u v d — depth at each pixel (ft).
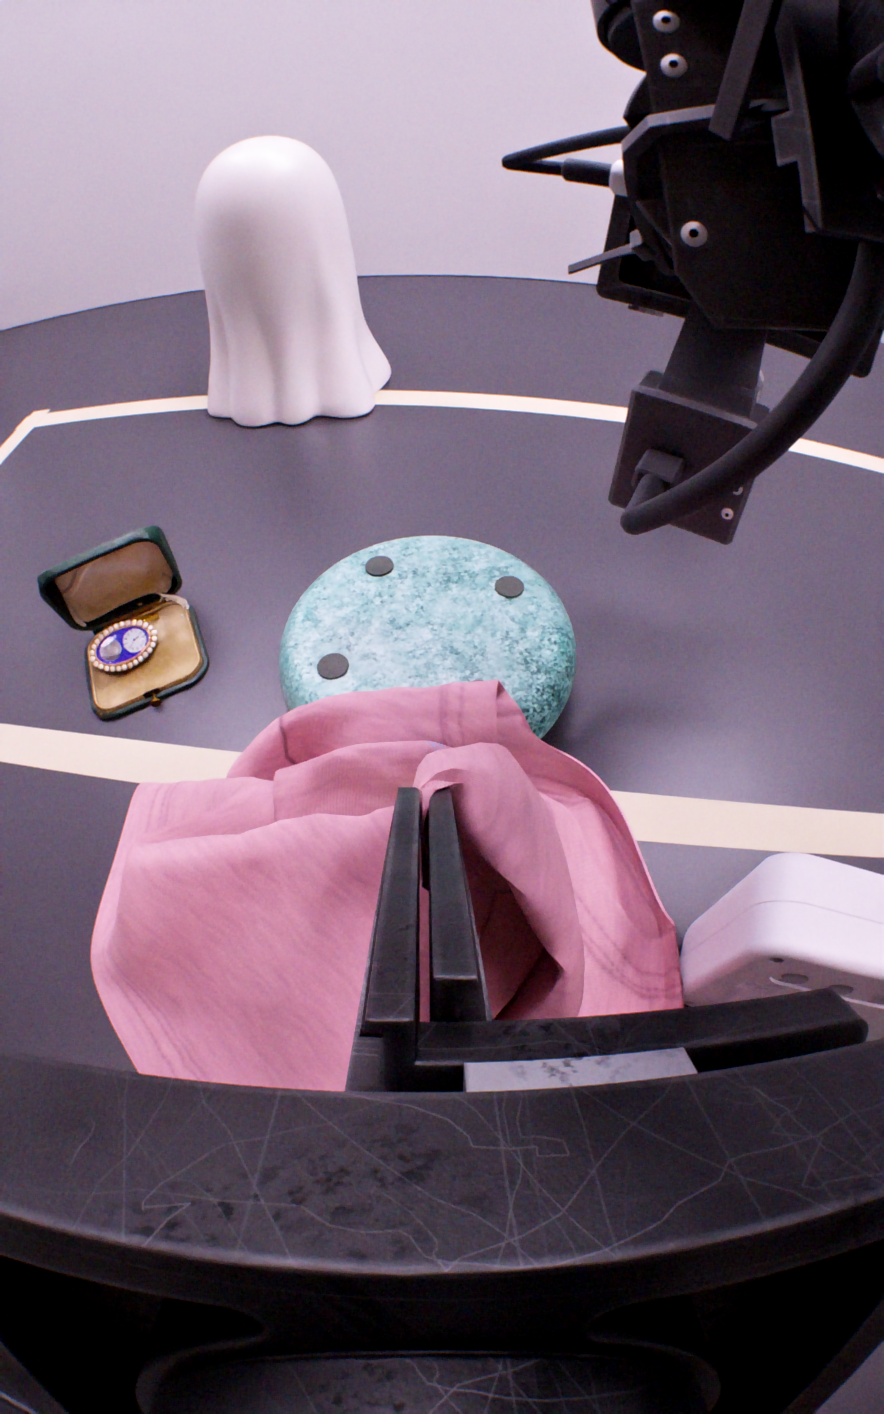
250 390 1.203
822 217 0.217
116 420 1.348
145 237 1.660
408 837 0.344
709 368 0.507
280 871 0.598
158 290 1.846
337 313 1.126
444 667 0.768
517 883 0.460
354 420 1.253
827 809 0.754
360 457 1.174
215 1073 0.608
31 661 0.939
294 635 0.805
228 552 1.043
